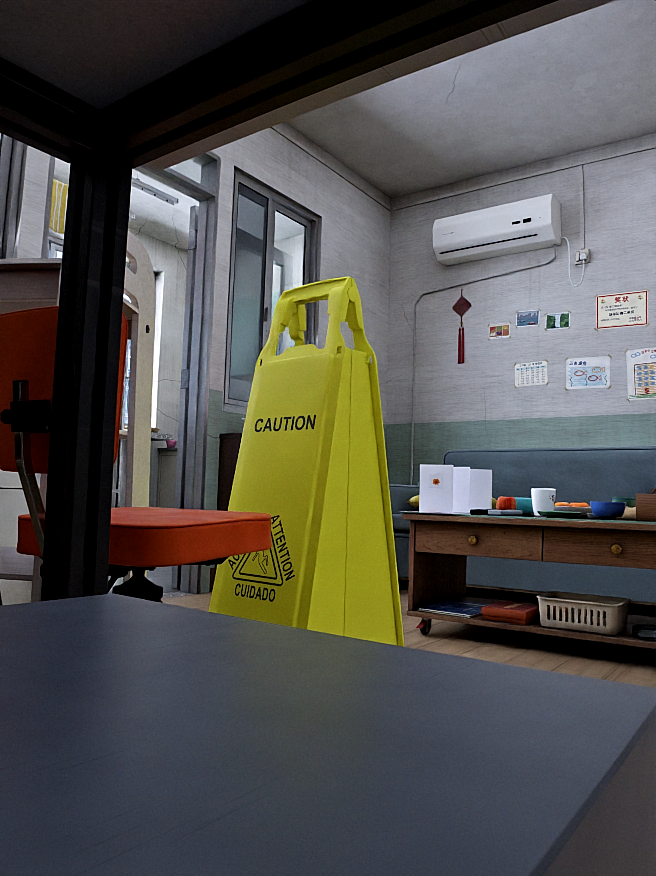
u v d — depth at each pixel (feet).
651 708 0.779
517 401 13.799
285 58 1.623
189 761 0.594
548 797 0.537
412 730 0.695
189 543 2.596
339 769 0.589
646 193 12.576
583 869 0.510
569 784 0.563
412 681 0.886
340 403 4.350
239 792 0.535
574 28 9.804
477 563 11.005
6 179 8.387
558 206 13.407
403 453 15.289
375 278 15.381
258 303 12.190
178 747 0.626
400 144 13.497
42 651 0.972
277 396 4.536
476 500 9.089
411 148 13.640
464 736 0.680
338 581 4.290
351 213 14.620
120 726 0.676
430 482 8.227
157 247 18.203
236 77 1.722
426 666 0.968
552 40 10.111
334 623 4.240
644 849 0.720
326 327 13.760
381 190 15.618
